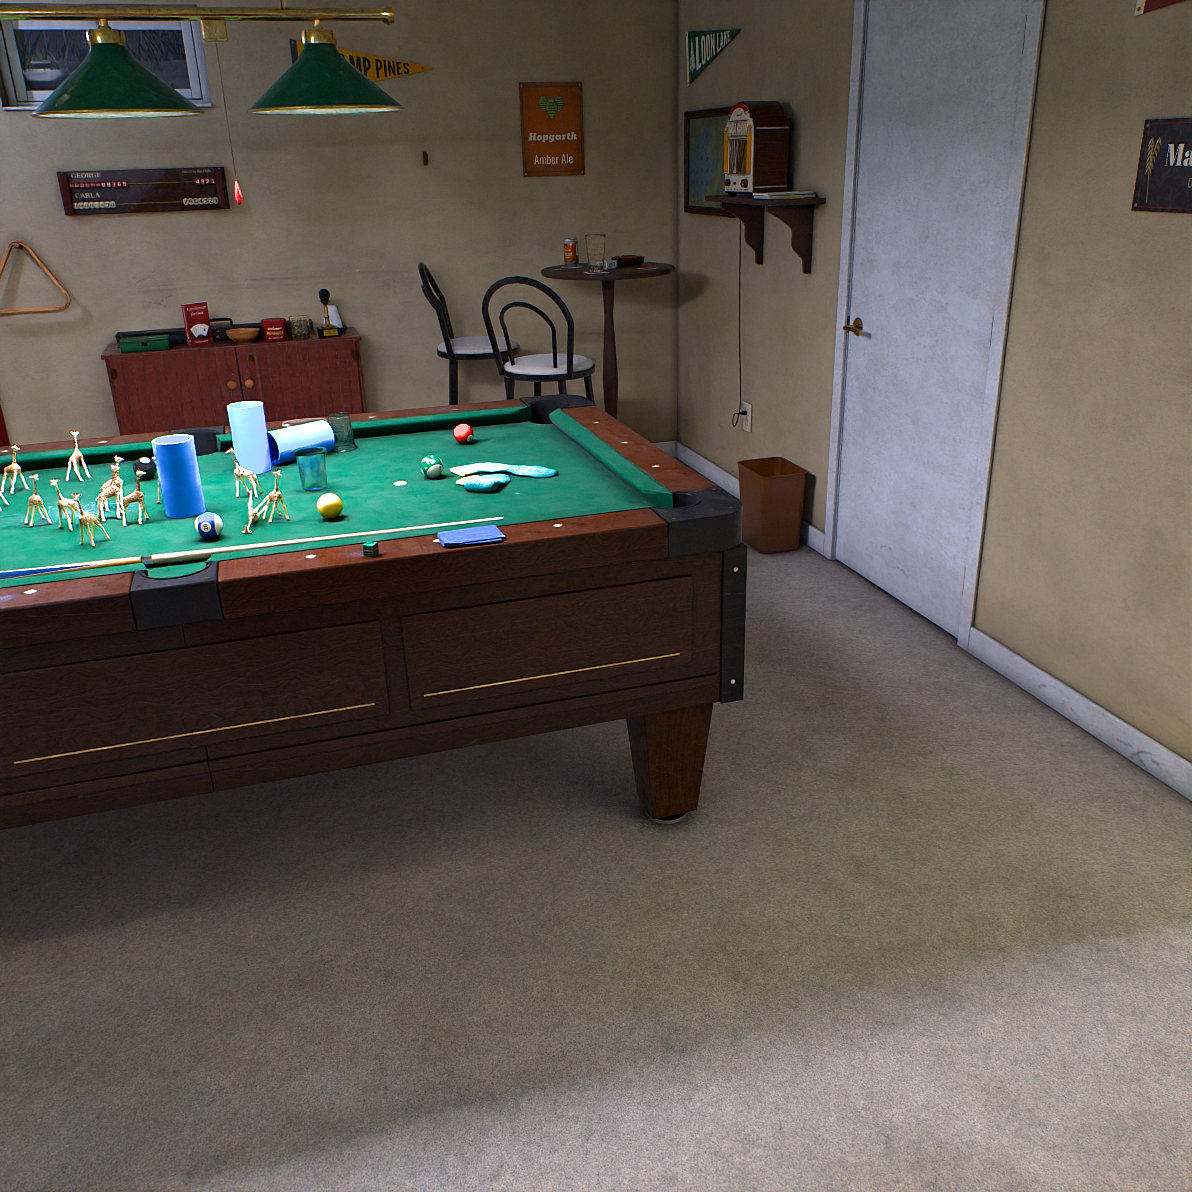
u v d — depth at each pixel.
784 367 4.401
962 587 3.438
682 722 2.462
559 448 2.946
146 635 1.974
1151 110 2.470
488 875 2.436
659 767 2.502
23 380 4.665
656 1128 1.793
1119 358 2.667
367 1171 1.732
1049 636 3.064
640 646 2.292
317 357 4.668
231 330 4.643
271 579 1.989
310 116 4.631
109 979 2.159
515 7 4.718
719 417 5.115
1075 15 2.649
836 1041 1.956
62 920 2.332
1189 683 2.598
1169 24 2.391
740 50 4.383
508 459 2.854
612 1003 2.059
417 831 2.604
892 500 3.763
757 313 4.570
